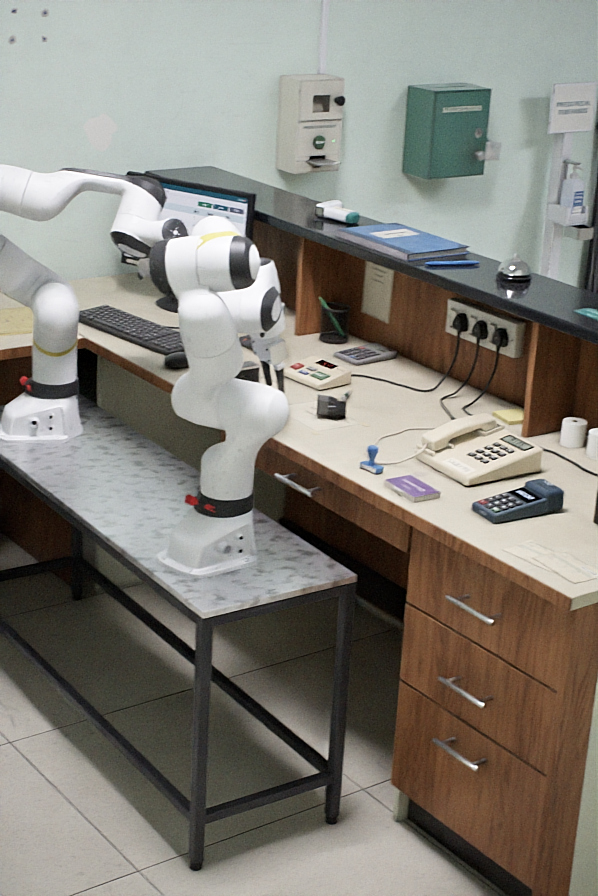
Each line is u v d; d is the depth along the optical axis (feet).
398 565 14.759
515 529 10.647
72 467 12.600
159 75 15.993
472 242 19.252
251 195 14.514
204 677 10.530
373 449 11.421
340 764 11.509
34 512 15.520
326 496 11.692
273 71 16.787
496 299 12.232
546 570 10.053
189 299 10.169
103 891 10.783
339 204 14.582
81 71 15.469
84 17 15.311
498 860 10.754
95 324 14.473
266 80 16.770
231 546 10.994
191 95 16.285
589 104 19.198
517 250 19.747
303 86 16.624
